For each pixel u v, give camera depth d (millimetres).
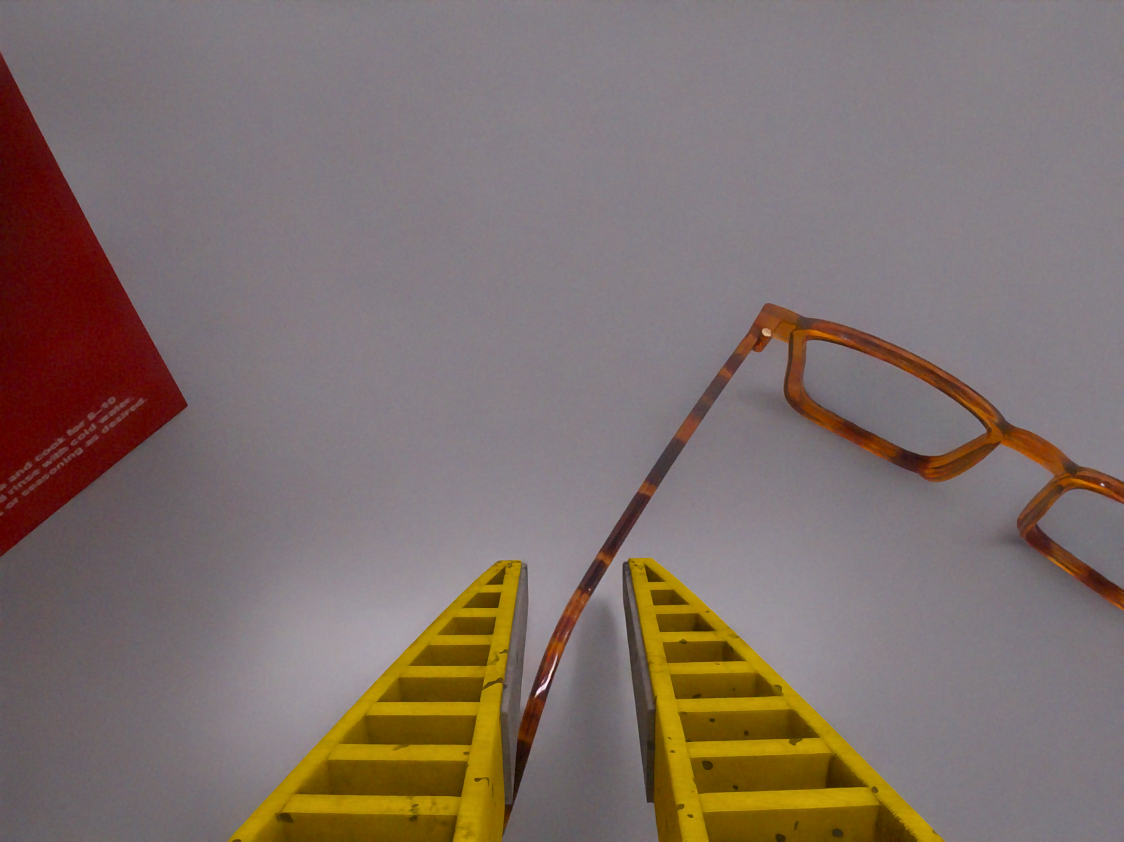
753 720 105
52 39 216
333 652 162
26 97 207
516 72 234
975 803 167
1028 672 181
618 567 177
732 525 185
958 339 217
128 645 156
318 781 94
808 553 185
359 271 199
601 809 157
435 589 170
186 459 173
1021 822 166
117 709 151
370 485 177
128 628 157
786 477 192
